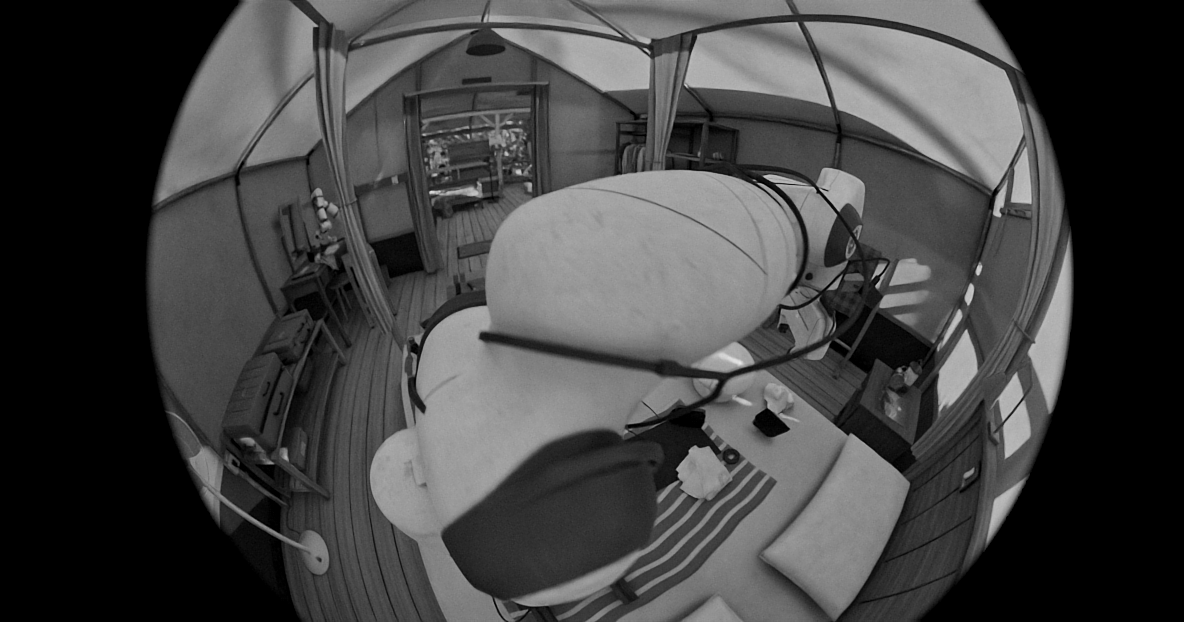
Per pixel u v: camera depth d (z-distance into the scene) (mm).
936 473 234
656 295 86
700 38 1310
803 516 412
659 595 332
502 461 75
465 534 56
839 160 1471
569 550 55
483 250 3427
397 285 2572
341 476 719
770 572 327
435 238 2626
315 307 1641
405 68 1718
